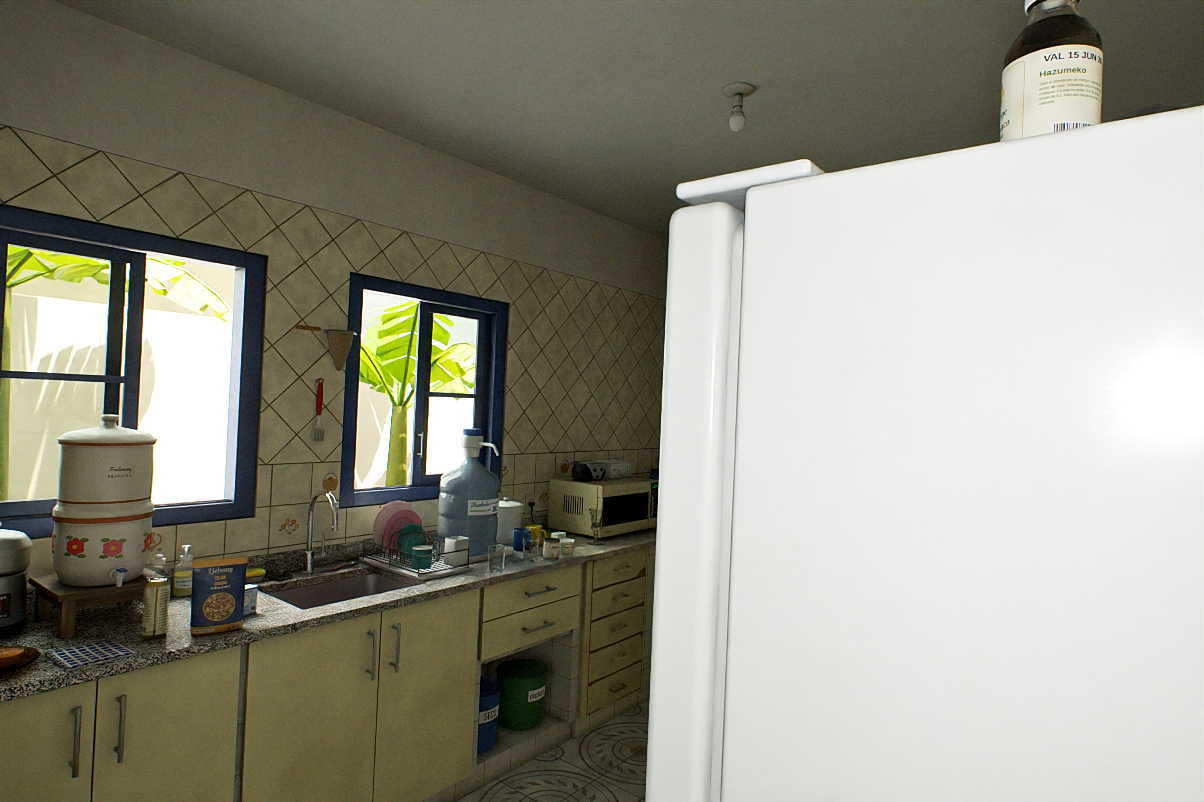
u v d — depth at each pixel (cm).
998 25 199.2
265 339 259.8
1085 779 33.5
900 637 39.1
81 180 214.0
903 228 39.8
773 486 44.2
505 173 348.1
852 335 41.4
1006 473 36.1
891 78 233.2
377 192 295.8
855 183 41.6
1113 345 33.4
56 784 165.2
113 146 220.6
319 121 274.5
